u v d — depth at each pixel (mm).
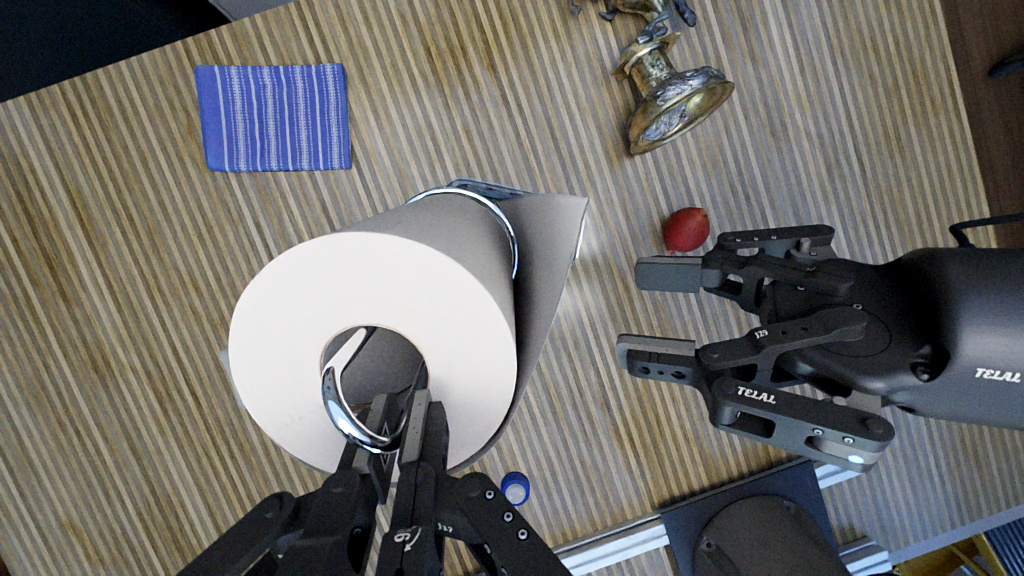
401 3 657
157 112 656
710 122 692
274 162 656
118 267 673
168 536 714
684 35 678
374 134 672
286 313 171
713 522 693
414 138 675
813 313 185
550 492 735
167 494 708
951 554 1487
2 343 676
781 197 707
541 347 180
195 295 682
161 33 886
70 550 709
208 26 1056
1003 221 202
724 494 699
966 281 149
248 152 656
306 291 168
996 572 935
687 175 698
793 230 229
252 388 183
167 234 672
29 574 710
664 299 714
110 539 711
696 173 698
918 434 754
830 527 712
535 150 684
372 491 135
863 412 147
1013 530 903
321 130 659
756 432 170
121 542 712
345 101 655
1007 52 1451
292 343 176
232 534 113
